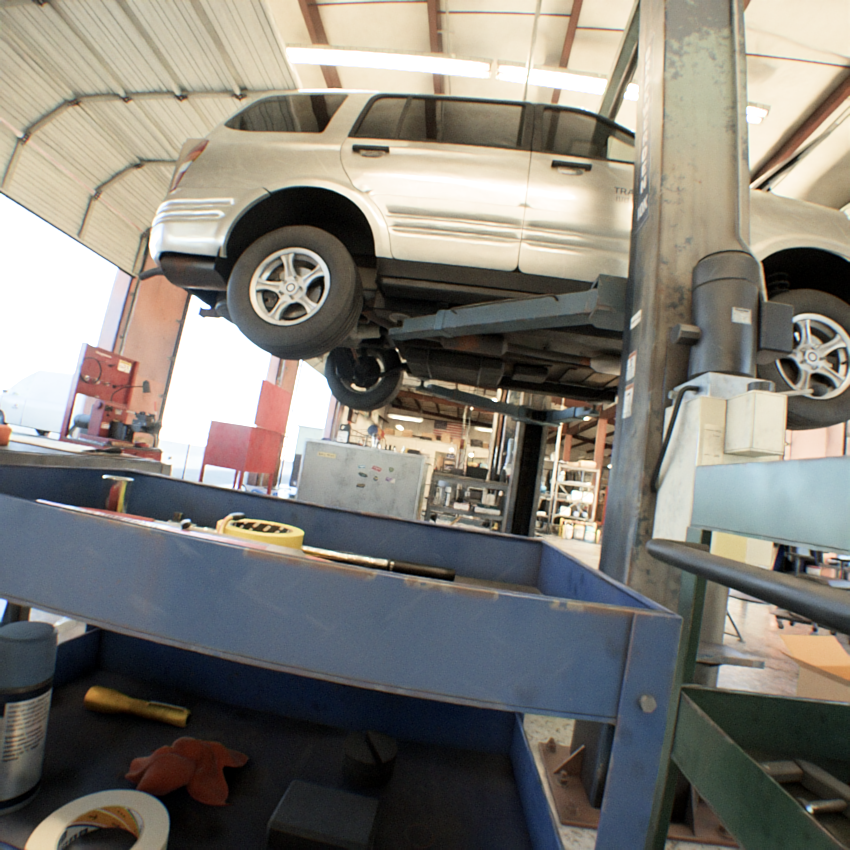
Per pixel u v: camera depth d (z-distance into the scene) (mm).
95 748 510
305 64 4055
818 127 3269
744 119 1270
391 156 2181
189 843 406
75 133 3905
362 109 2370
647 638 290
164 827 396
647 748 281
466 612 299
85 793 437
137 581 307
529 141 2195
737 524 455
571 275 2035
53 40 3023
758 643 2863
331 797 474
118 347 5377
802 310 1928
